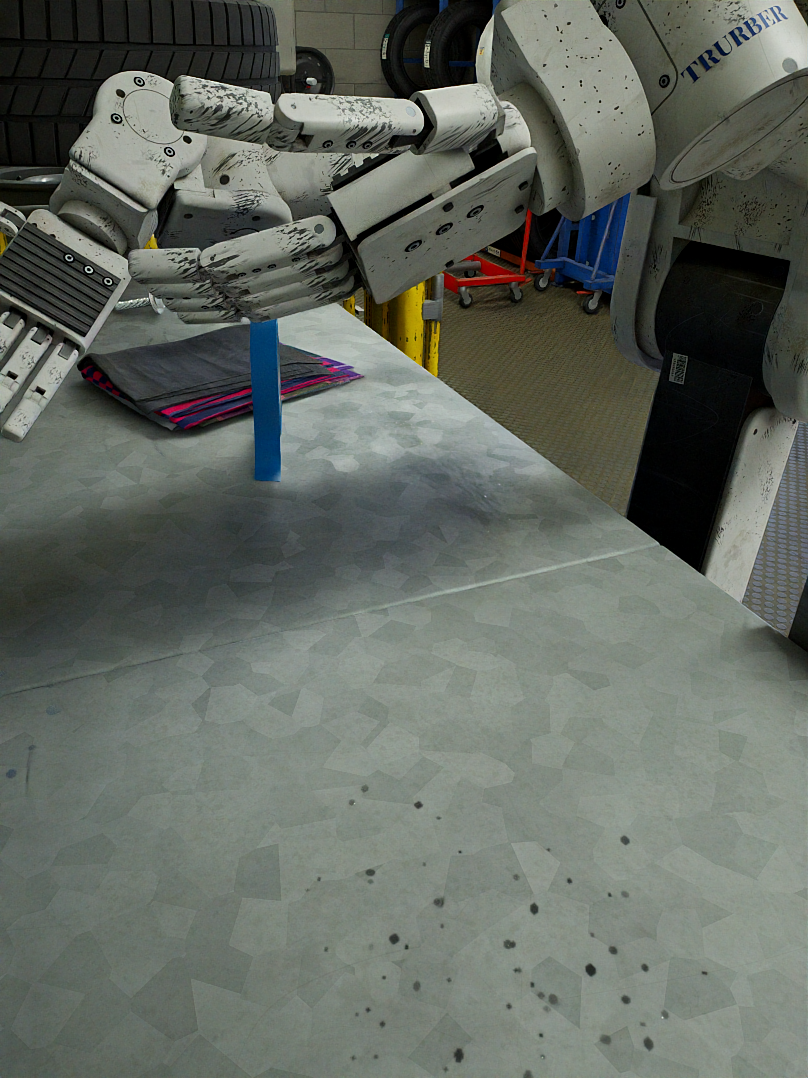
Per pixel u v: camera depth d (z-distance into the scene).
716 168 0.401
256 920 0.319
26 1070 0.272
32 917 0.318
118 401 0.766
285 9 1.672
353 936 0.314
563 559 0.549
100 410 0.747
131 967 0.302
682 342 0.799
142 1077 0.270
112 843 0.348
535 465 0.671
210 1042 0.280
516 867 0.342
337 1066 0.275
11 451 0.669
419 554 0.550
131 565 0.530
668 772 0.389
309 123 0.269
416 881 0.335
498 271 4.682
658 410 0.849
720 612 0.501
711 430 0.806
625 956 0.310
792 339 0.697
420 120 0.292
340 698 0.427
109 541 0.554
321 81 6.022
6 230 0.619
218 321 0.413
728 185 0.745
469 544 0.562
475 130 0.309
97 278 0.624
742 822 0.365
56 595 0.500
